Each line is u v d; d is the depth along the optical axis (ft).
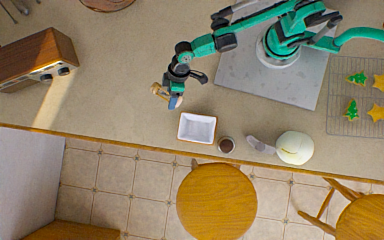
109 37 3.974
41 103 3.990
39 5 4.045
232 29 2.656
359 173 3.736
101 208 6.916
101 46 3.975
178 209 4.774
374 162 3.731
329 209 6.643
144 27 3.954
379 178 3.721
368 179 3.729
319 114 3.791
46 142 6.248
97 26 3.989
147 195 6.871
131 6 3.974
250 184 4.732
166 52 3.925
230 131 3.842
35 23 4.038
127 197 6.893
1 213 5.120
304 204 6.676
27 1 4.057
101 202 6.921
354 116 3.684
